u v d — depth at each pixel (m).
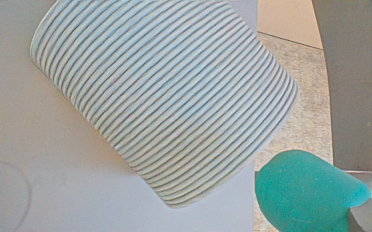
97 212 0.186
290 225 0.070
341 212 0.064
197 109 0.120
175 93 0.119
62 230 0.176
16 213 0.170
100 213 0.186
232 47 0.130
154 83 0.119
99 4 0.116
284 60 1.264
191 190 0.129
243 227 0.223
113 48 0.117
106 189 0.192
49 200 0.177
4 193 0.171
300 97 1.241
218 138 0.120
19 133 0.181
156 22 0.118
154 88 0.118
